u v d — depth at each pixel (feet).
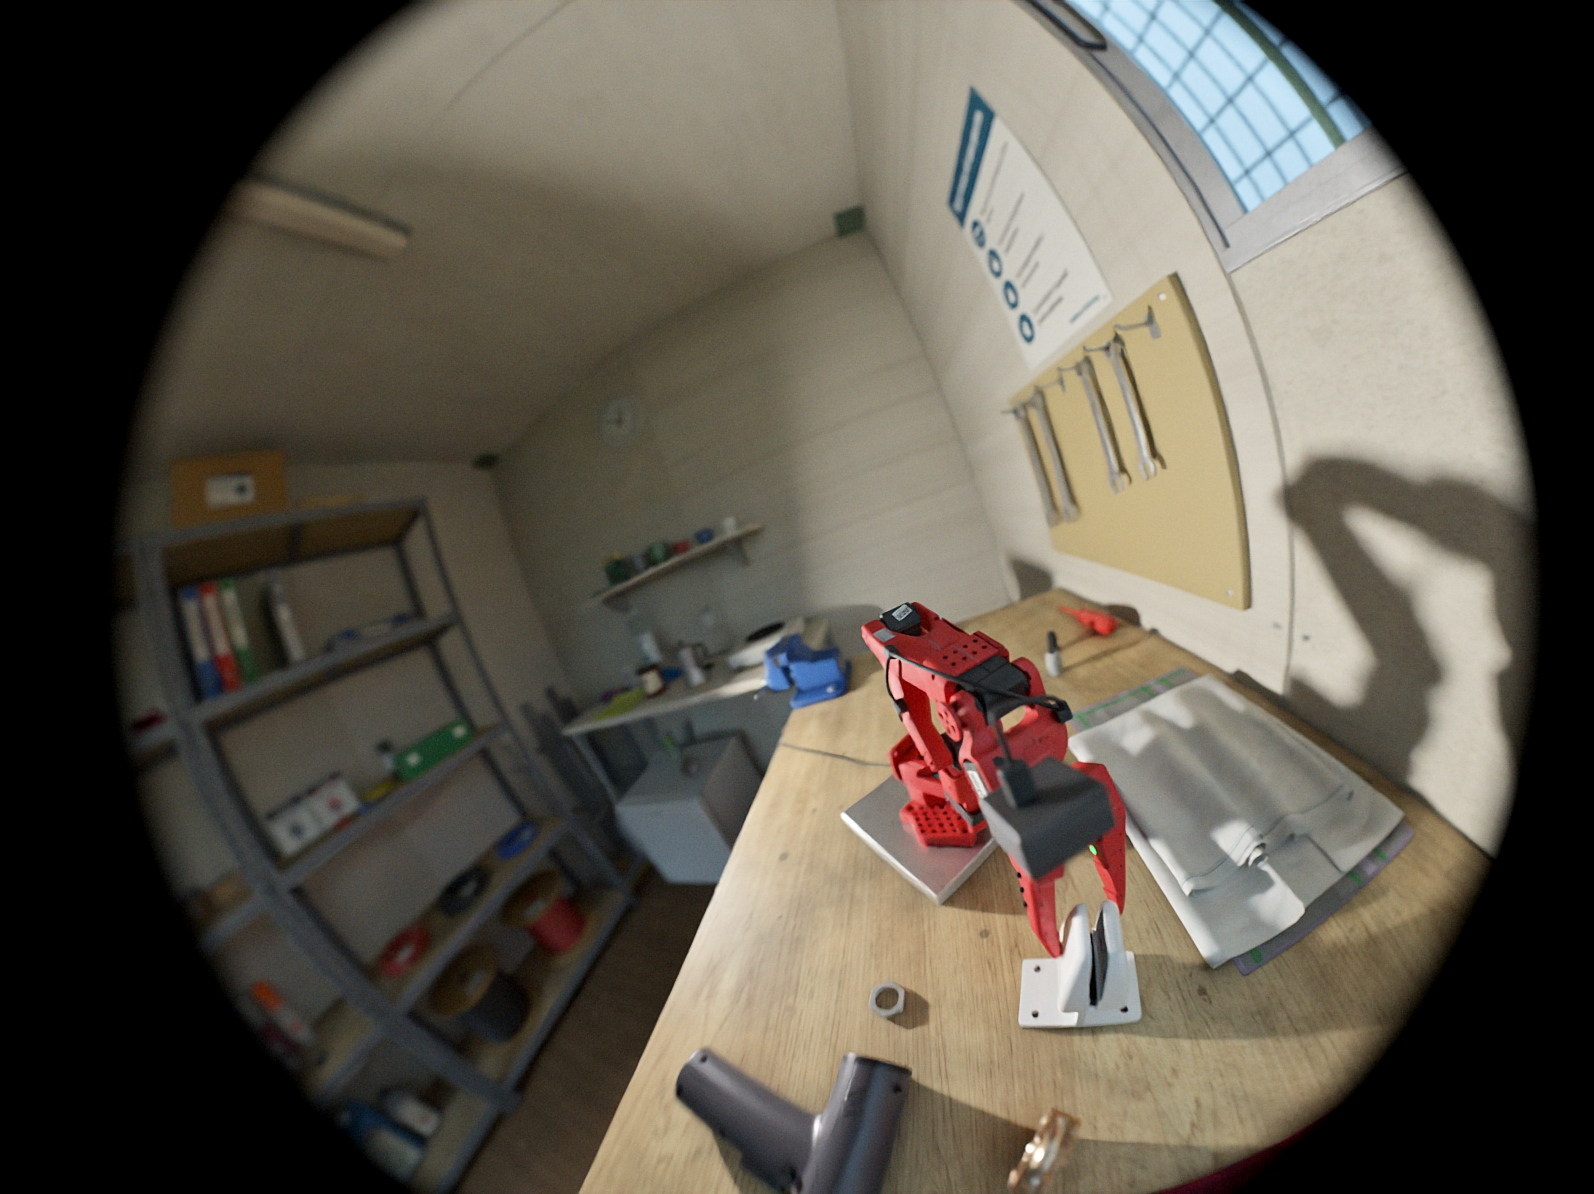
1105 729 1.144
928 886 0.883
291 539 1.674
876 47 0.964
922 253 2.549
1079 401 1.536
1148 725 1.019
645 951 3.396
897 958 0.738
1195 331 0.705
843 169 2.609
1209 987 0.301
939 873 0.912
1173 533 1.192
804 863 1.197
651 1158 0.260
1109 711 1.262
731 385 4.424
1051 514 2.272
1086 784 0.372
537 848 3.312
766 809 1.586
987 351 2.413
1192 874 0.511
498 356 3.180
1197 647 1.237
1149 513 1.320
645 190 2.143
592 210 2.087
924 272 2.750
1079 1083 0.283
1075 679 1.575
